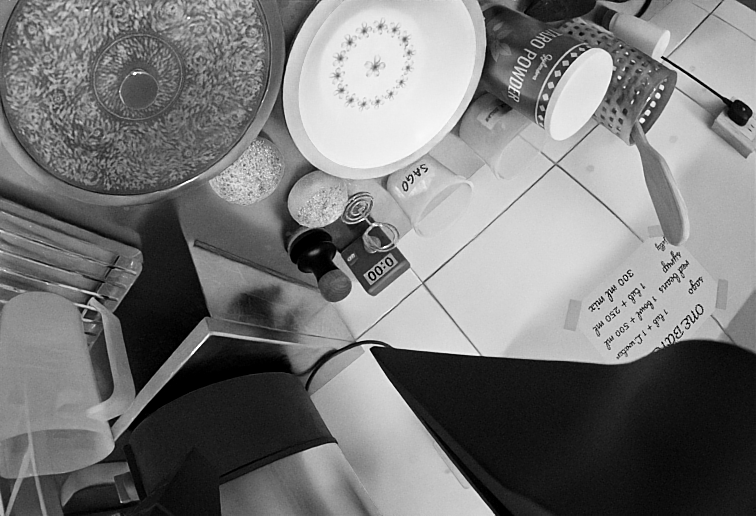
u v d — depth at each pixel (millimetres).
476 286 522
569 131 333
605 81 296
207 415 278
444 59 320
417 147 371
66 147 161
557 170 515
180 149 218
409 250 586
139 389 445
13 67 106
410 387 55
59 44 118
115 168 195
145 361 428
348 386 562
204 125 217
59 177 169
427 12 269
